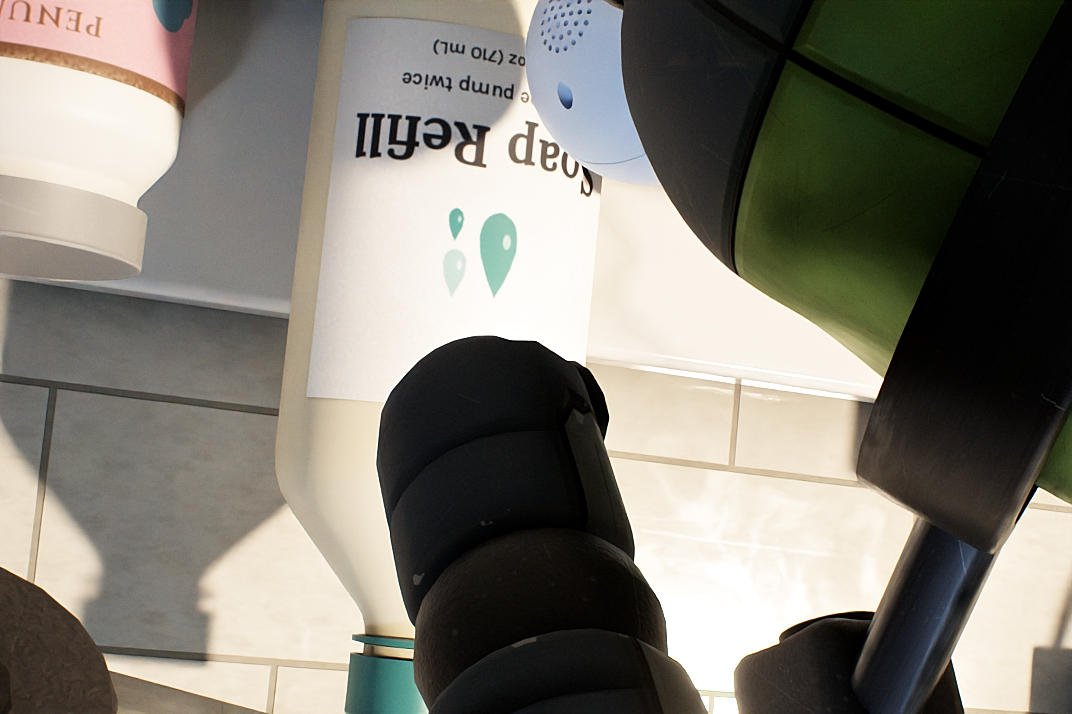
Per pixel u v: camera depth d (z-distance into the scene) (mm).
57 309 549
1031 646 675
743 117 133
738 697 194
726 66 134
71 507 546
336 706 573
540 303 493
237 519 565
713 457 630
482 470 133
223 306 551
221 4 549
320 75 498
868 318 138
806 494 643
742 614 630
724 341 606
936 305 121
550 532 129
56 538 544
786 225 135
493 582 126
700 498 627
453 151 483
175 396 560
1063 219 115
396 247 479
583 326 510
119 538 551
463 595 126
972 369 122
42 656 88
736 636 628
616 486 140
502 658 120
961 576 173
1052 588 680
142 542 554
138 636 551
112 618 548
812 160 130
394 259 478
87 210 435
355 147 484
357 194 482
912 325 122
